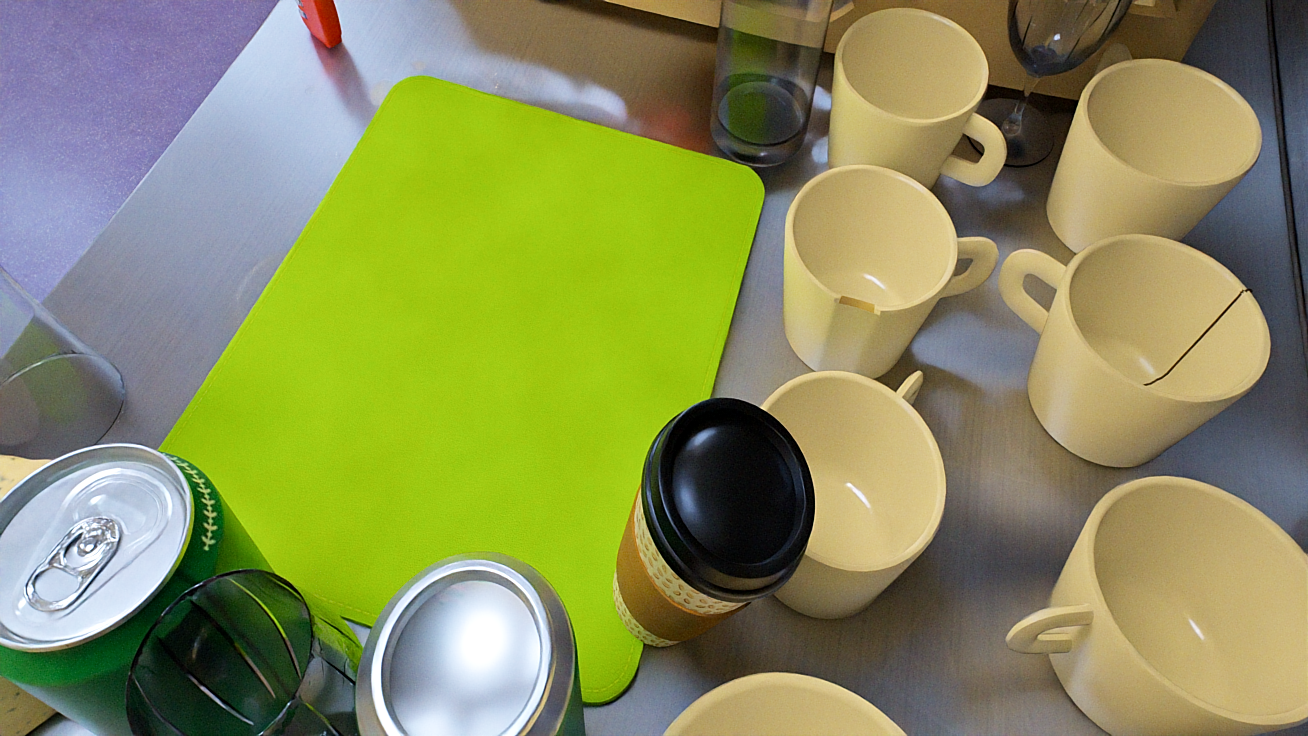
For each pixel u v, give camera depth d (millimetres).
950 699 380
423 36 584
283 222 500
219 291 475
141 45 1923
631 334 465
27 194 1707
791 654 386
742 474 304
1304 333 482
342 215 499
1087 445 431
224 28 1964
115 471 289
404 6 598
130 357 452
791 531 305
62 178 1730
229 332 462
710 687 378
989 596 404
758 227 512
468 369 450
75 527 278
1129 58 500
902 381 461
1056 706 381
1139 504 373
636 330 466
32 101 1825
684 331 467
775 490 306
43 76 1861
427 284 477
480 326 464
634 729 369
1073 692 377
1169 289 440
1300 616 352
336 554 398
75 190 1717
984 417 451
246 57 566
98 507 283
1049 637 361
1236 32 604
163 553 275
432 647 267
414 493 414
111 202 1707
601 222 504
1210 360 431
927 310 418
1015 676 386
